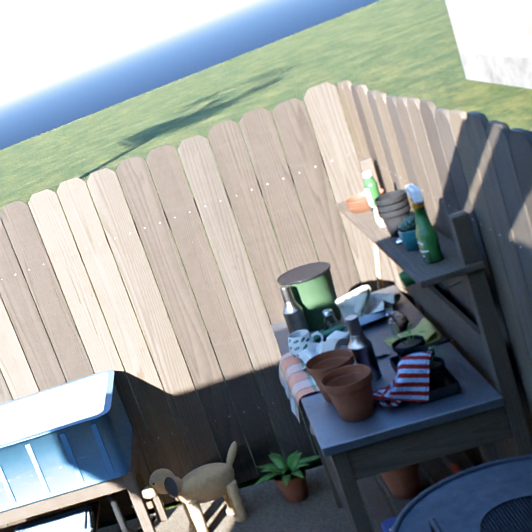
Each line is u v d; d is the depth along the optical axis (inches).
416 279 103.64
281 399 174.87
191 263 169.56
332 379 115.50
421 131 111.44
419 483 139.75
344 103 155.45
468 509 70.91
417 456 108.97
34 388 181.04
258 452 178.63
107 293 173.39
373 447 109.38
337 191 162.29
